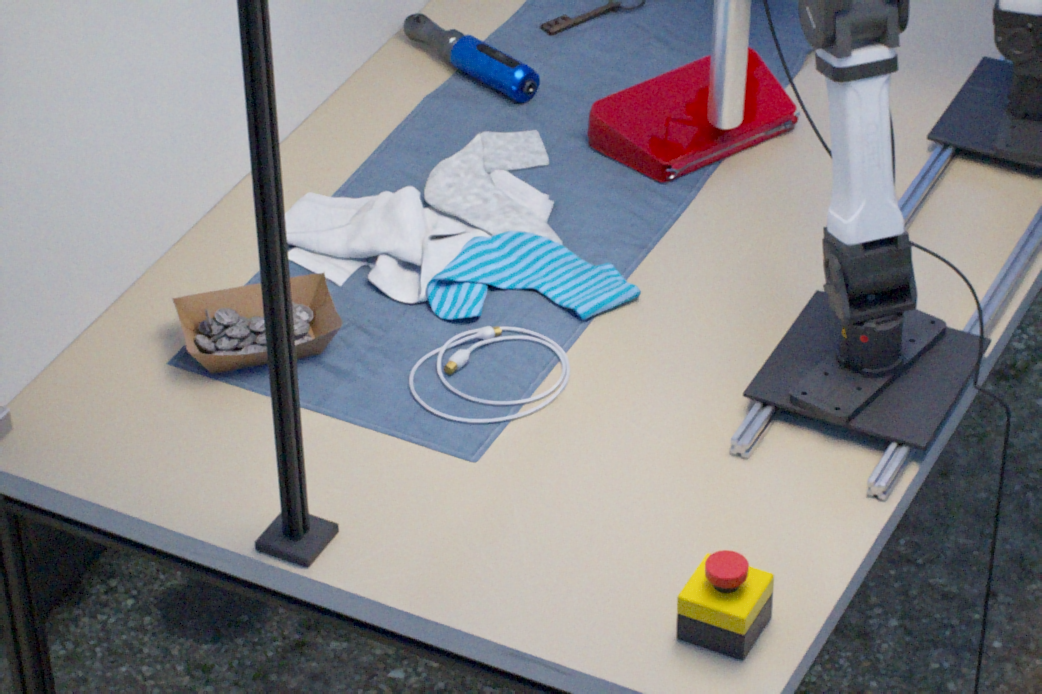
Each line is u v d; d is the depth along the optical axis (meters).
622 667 2.519
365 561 2.639
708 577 2.506
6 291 2.779
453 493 2.717
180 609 3.641
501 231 3.035
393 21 3.400
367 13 3.331
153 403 2.837
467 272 2.972
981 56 3.355
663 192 3.128
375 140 3.224
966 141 3.157
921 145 3.199
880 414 2.763
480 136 3.177
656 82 3.214
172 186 3.023
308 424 2.806
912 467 2.738
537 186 3.141
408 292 2.978
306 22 3.199
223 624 3.617
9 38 2.663
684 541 2.655
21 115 2.718
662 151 3.134
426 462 2.755
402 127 3.243
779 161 3.176
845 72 2.659
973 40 3.385
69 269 2.877
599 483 2.726
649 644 2.542
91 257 2.910
